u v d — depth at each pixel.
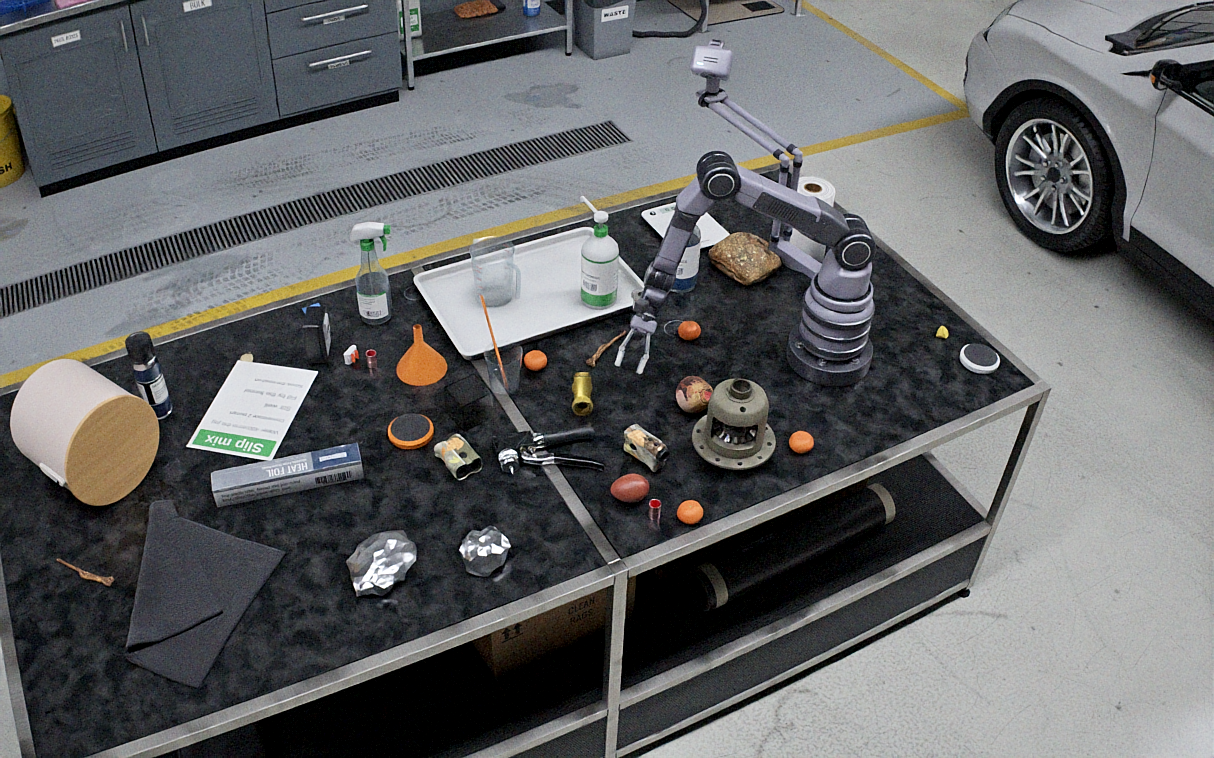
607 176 4.797
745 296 2.833
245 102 4.827
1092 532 3.325
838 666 2.958
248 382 2.543
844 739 2.784
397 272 2.877
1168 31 4.056
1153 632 3.027
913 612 3.012
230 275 4.216
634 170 4.840
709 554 2.805
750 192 2.290
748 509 2.294
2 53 4.095
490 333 2.503
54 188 4.653
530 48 5.762
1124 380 3.880
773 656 2.751
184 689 1.916
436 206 4.593
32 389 2.163
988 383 2.607
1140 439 3.646
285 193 4.661
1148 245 3.963
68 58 4.267
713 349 2.673
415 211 4.563
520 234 3.015
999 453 3.585
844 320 2.481
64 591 2.064
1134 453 3.593
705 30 5.984
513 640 2.479
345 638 2.024
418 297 2.798
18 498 2.242
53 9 4.101
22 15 4.074
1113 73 3.850
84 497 2.154
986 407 2.543
